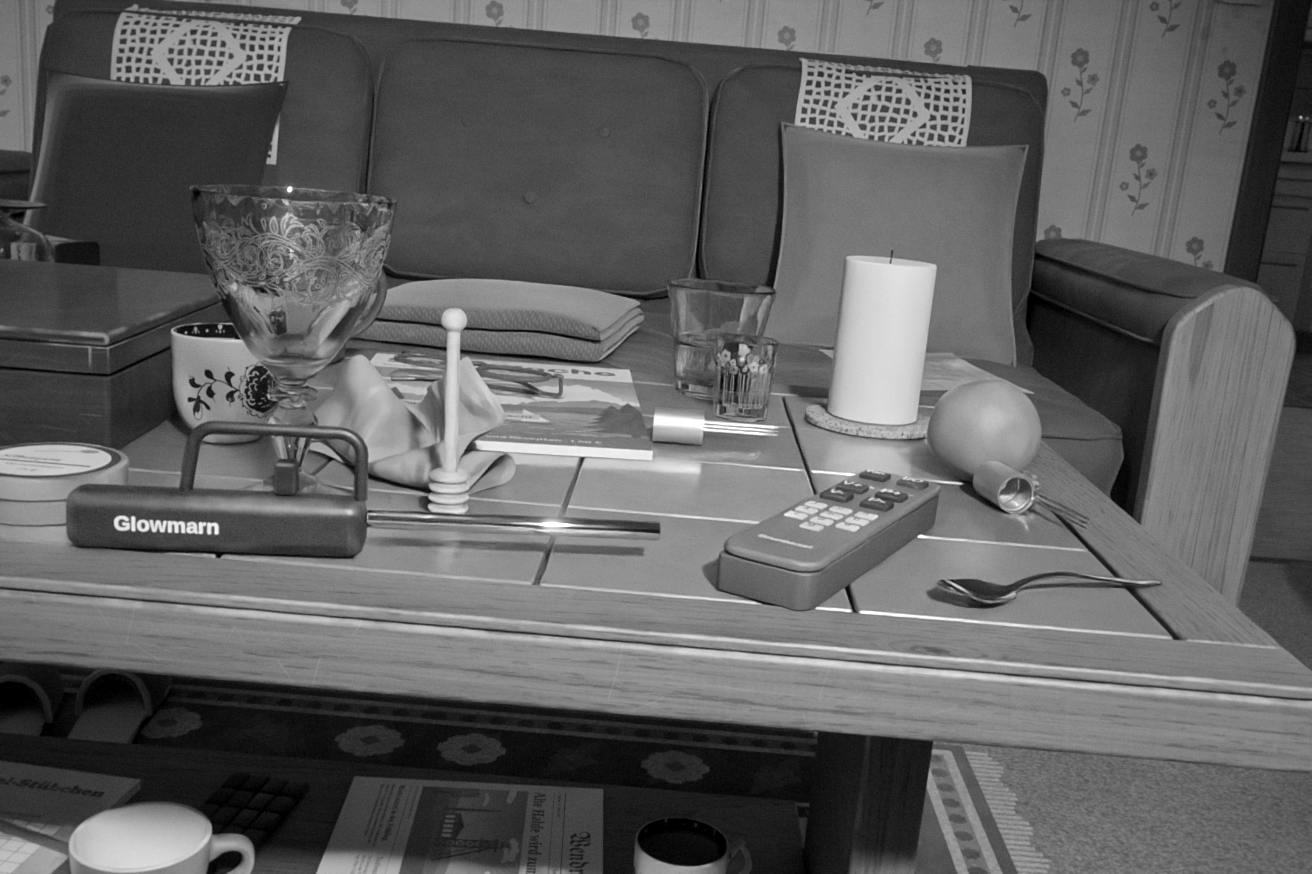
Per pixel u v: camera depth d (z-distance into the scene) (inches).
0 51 92.33
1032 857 53.92
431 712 62.05
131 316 29.93
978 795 58.32
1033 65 90.62
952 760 61.54
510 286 73.53
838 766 33.37
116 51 83.91
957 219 77.56
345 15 87.68
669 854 35.09
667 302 85.83
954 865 52.32
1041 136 84.55
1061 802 58.85
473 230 83.96
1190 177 92.17
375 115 84.89
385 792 39.52
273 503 22.33
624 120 83.71
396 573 22.50
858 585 23.72
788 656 20.72
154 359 30.44
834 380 37.45
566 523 23.23
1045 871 52.74
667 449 33.00
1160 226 93.05
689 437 33.32
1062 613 23.12
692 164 84.58
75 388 27.81
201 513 22.14
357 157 85.01
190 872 30.96
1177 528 63.49
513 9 90.67
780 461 32.72
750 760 59.85
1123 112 91.21
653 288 84.83
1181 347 61.32
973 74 86.67
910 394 36.92
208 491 22.43
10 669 57.81
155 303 32.13
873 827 30.03
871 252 76.65
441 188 83.74
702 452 32.99
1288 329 60.98
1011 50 90.41
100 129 78.24
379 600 20.97
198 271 77.57
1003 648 21.13
